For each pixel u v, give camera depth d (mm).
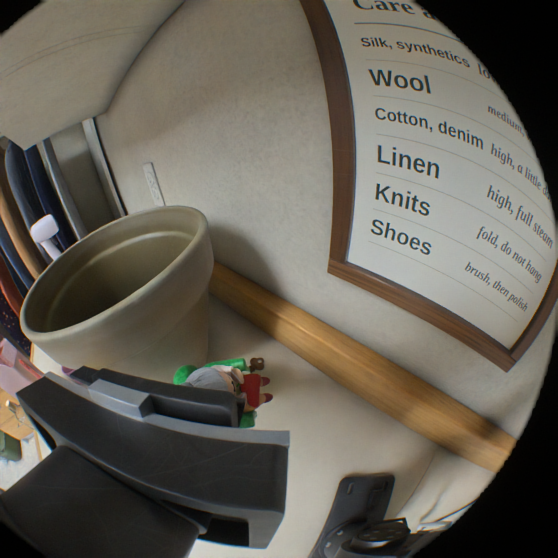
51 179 814
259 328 347
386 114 76
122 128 433
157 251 323
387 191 109
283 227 226
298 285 257
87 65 156
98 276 298
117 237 306
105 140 634
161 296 139
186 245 287
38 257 641
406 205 102
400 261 126
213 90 173
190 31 120
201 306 211
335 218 152
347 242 155
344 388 230
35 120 228
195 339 222
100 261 298
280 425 215
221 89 166
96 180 1013
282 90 125
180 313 160
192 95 199
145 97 272
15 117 152
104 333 119
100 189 1055
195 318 203
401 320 152
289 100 128
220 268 384
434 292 107
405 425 152
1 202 382
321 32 55
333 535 65
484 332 66
